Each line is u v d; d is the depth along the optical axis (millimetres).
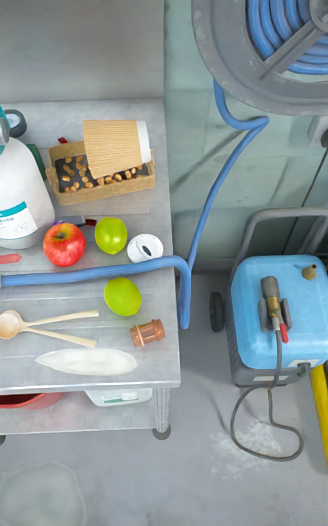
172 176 1225
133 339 690
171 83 949
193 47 875
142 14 795
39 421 1343
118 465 1469
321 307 1167
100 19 801
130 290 705
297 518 1393
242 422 1521
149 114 941
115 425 1333
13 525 1400
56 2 771
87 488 1442
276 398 1554
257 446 1487
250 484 1437
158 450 1487
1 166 652
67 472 1464
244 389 1569
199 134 1086
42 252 799
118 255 793
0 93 940
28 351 719
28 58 867
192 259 1192
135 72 903
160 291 760
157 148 900
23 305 754
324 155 1082
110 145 774
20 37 827
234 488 1433
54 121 937
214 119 1044
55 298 758
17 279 753
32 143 911
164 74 928
